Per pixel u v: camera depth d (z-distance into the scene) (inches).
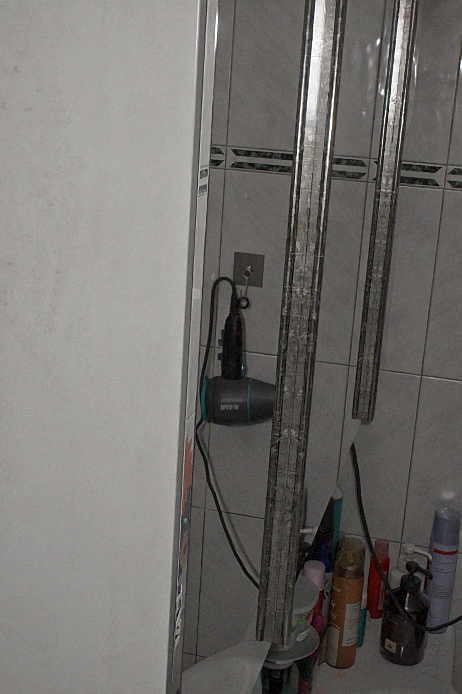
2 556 22.08
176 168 18.74
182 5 17.93
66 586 21.84
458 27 61.37
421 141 63.69
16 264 20.14
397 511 70.63
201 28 18.11
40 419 20.92
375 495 70.76
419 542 70.80
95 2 18.34
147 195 19.03
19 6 18.73
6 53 19.04
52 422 20.87
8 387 20.93
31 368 20.67
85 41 18.57
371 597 70.70
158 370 19.92
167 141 18.66
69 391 20.57
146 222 19.18
